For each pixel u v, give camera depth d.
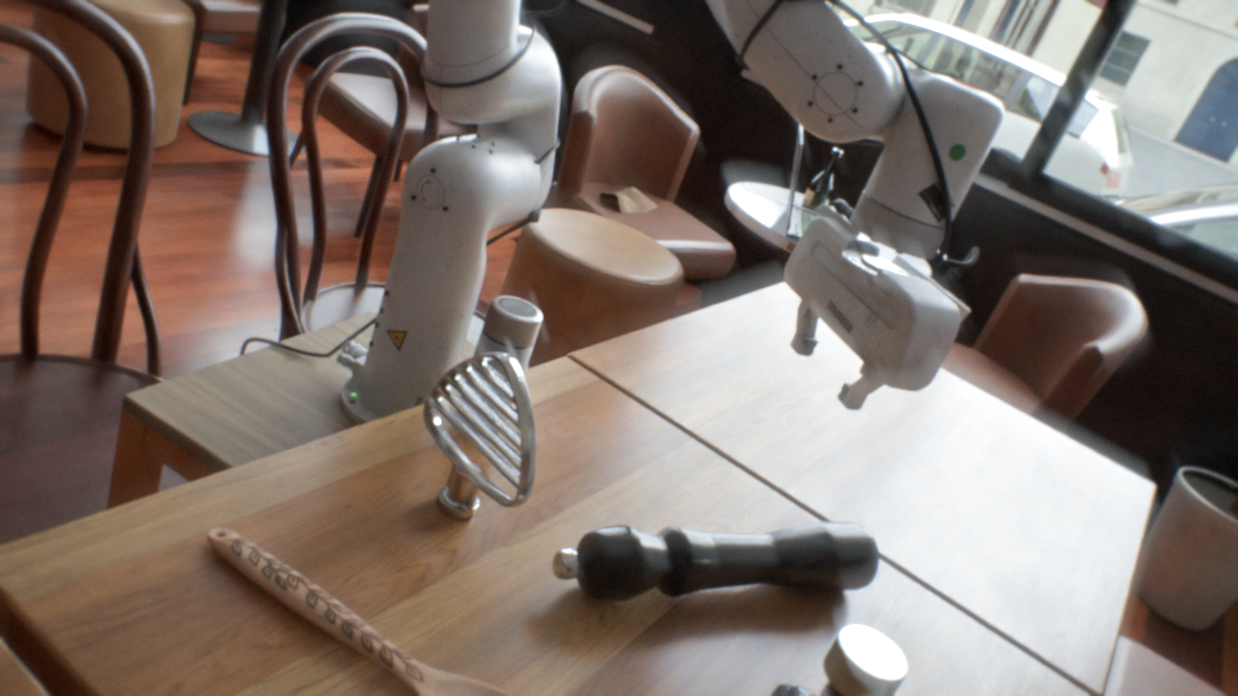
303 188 3.385
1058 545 1.143
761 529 0.949
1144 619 2.729
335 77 3.267
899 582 0.950
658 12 3.752
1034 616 0.982
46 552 0.628
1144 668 1.514
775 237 2.399
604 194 3.066
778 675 0.768
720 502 0.967
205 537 0.687
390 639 0.663
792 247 2.378
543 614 0.737
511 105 0.951
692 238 3.043
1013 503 1.203
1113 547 1.190
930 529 1.069
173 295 2.473
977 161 0.763
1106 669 0.941
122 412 0.949
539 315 0.898
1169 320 3.023
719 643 0.777
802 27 0.724
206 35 4.558
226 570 0.667
